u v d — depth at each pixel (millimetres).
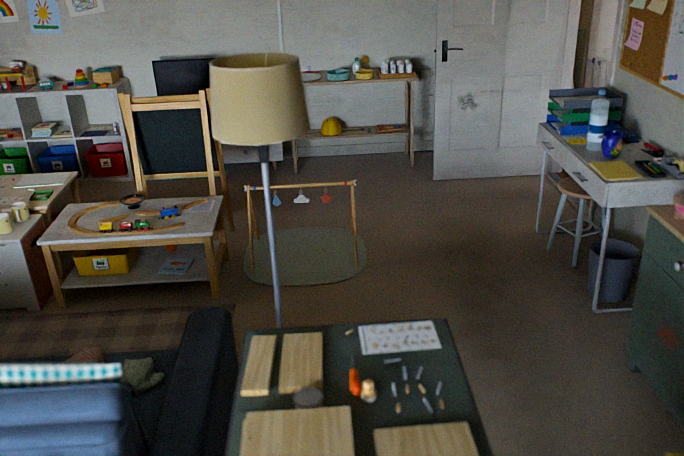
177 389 2015
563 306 3462
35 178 4132
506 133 4982
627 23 3652
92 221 3662
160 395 2248
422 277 3792
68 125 5549
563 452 2542
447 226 4387
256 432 1639
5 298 3575
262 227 4487
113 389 1670
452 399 1774
